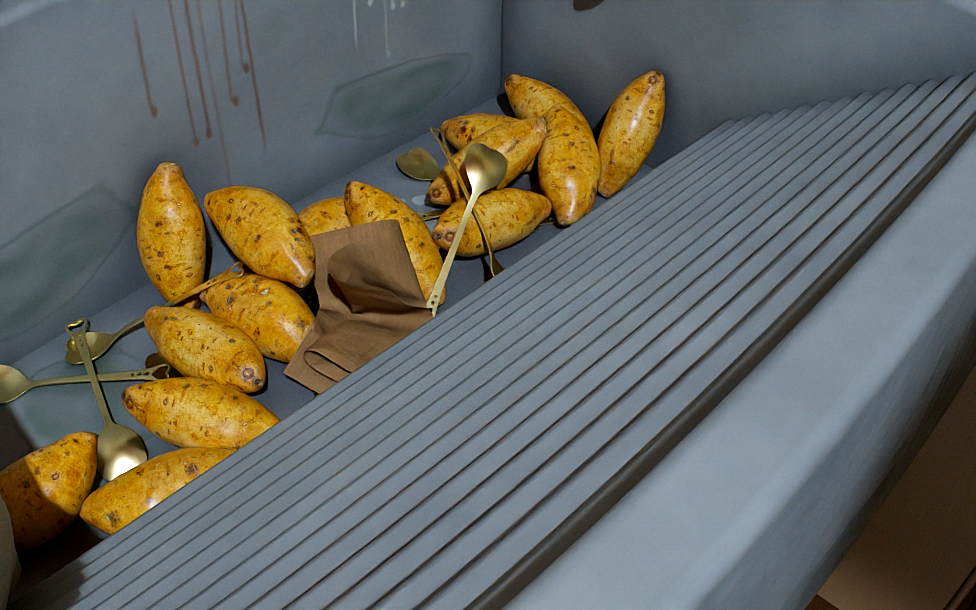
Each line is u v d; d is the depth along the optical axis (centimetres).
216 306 65.5
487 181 70.6
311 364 61.8
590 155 77.0
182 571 37.7
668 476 27.2
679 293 44.8
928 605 98.3
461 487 34.9
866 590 105.2
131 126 64.2
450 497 34.5
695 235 51.6
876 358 30.9
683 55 75.9
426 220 78.7
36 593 42.1
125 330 66.3
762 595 34.3
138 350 66.9
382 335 65.1
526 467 34.2
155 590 36.9
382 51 79.4
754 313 37.6
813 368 30.4
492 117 82.0
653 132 78.4
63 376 64.7
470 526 32.3
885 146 51.2
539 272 57.4
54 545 53.8
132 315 69.7
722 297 41.3
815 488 30.2
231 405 57.2
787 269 41.1
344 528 35.9
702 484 26.9
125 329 66.3
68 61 57.7
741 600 30.5
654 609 23.9
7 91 55.2
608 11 79.3
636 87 77.7
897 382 33.7
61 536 54.4
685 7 73.2
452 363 48.7
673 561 24.9
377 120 83.2
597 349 41.9
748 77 72.2
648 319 43.4
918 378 39.1
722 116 76.1
